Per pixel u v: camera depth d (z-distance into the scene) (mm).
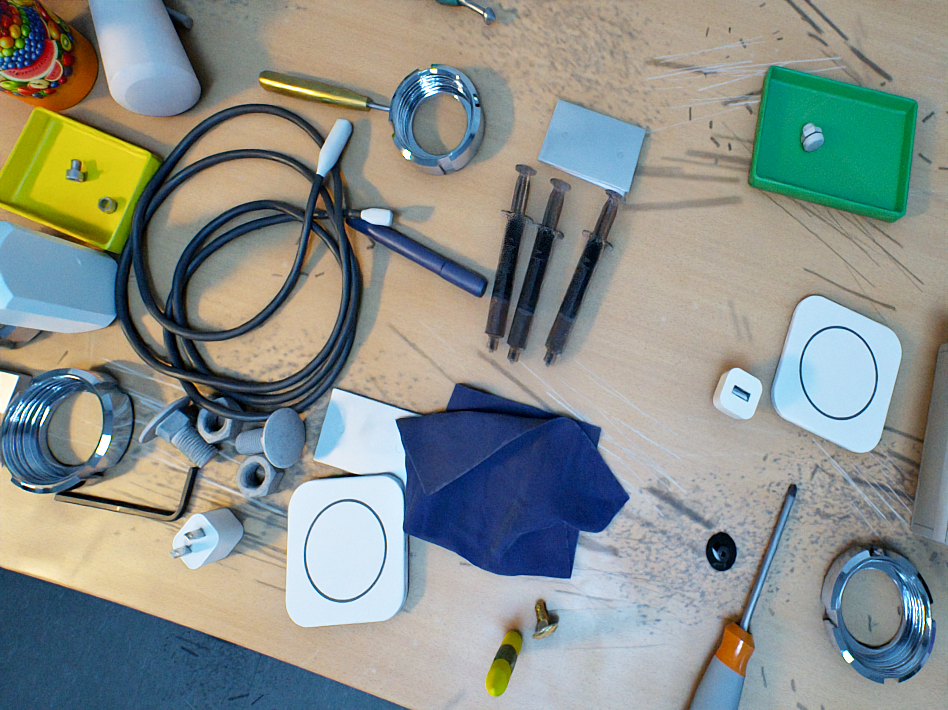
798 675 424
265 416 435
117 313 453
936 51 500
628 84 493
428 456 423
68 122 468
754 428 450
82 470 422
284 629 426
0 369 450
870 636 428
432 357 457
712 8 505
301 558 423
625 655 425
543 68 495
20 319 407
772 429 450
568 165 476
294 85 475
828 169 480
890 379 447
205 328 459
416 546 435
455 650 424
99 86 489
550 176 480
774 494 443
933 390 453
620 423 450
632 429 449
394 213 474
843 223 476
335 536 425
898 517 441
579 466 439
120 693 1245
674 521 439
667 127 488
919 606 420
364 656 423
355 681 421
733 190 480
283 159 473
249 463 428
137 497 439
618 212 476
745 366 458
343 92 475
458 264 468
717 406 428
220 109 487
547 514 413
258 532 436
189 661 1254
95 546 434
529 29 501
